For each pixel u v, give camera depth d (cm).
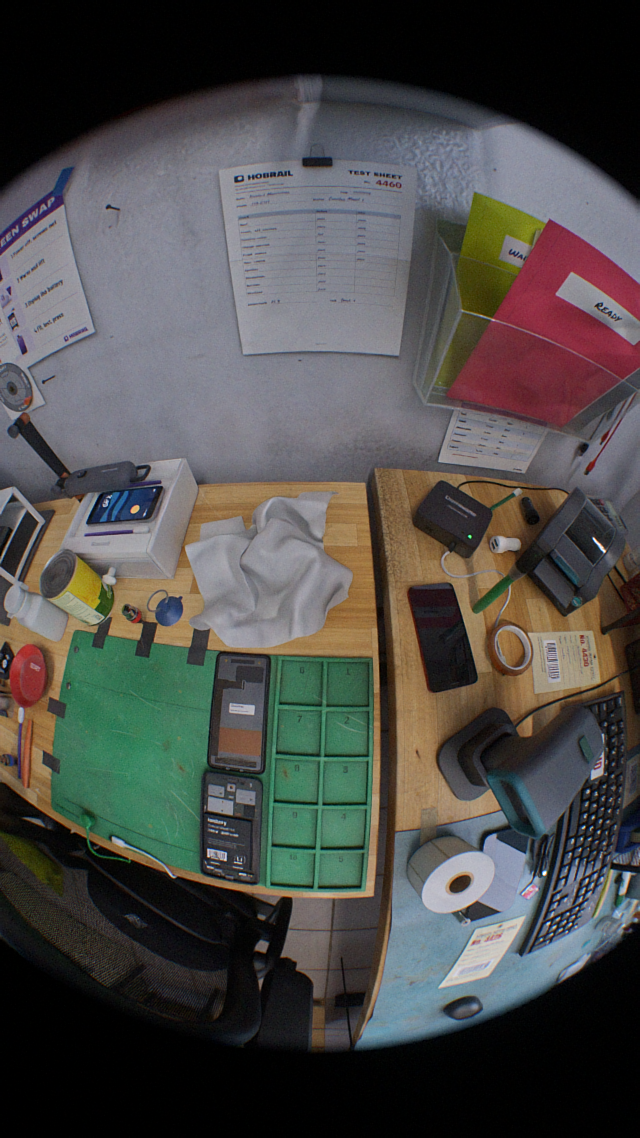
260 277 24.9
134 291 23.7
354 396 40.9
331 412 43.7
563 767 12.3
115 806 24.1
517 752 15.6
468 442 45.5
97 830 21.5
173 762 28.2
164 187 10.9
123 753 28.1
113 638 36.0
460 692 31.0
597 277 8.2
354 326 30.6
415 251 20.7
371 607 38.5
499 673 31.6
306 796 26.7
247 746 29.5
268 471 55.3
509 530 42.7
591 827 15.9
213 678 33.7
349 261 22.8
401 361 35.0
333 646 36.1
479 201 9.7
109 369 33.7
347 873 21.2
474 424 42.1
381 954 12.6
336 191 14.3
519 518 44.0
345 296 27.1
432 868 16.6
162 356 33.7
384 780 87.6
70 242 12.7
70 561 31.4
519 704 29.3
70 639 36.0
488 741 23.7
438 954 10.8
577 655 31.2
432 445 47.8
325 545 43.5
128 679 33.2
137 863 30.4
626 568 37.9
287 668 34.4
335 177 12.5
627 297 7.7
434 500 41.4
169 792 26.1
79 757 26.8
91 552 34.7
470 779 23.9
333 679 33.6
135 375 35.7
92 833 21.3
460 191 11.2
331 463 53.2
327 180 12.9
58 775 24.7
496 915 13.2
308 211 17.0
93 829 21.5
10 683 28.7
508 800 14.5
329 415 44.2
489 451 46.3
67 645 35.5
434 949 11.6
